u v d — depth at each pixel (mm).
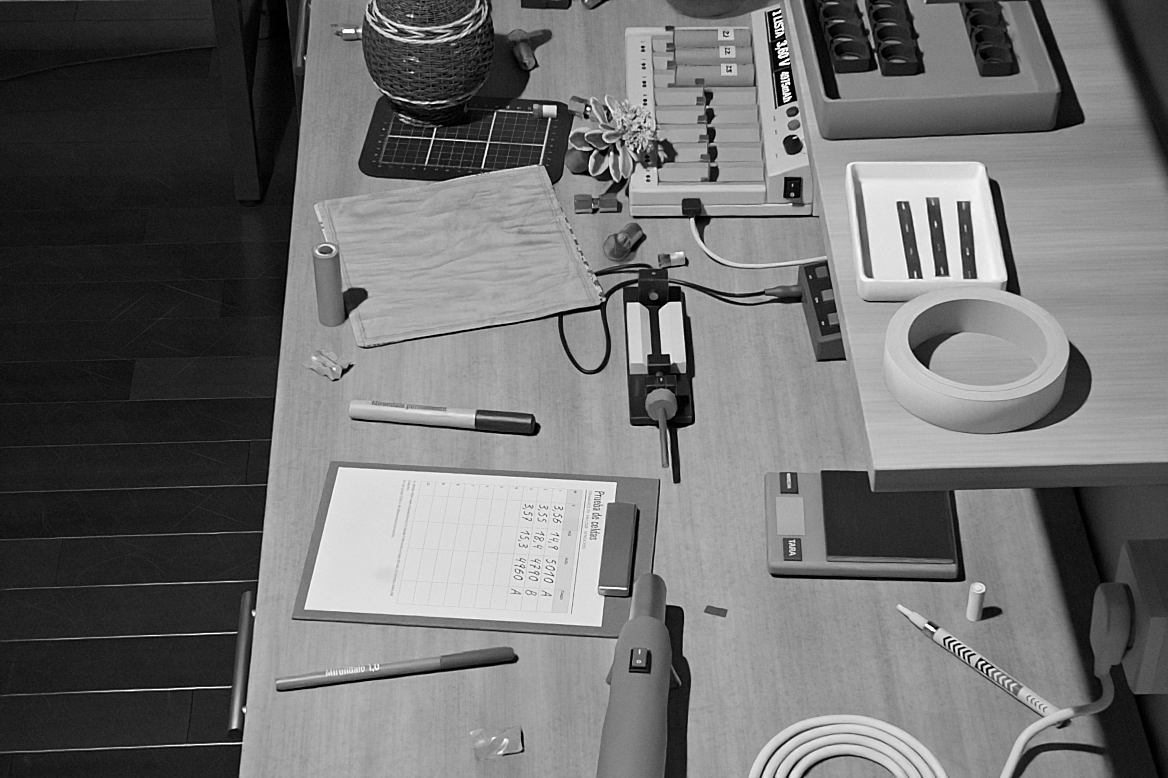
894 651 1630
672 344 1852
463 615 1654
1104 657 1462
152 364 3064
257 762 1560
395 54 2044
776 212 2004
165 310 3149
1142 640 1425
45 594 2752
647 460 1779
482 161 2072
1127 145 1489
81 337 3107
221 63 3168
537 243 1980
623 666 1558
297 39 2369
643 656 1554
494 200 2026
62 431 2967
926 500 1715
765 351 1876
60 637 2700
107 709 2617
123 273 3210
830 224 1430
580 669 1619
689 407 1811
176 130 3467
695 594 1672
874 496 1718
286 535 1721
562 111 2130
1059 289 1380
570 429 1807
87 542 2816
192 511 2855
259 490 2882
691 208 1982
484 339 1890
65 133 3462
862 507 1710
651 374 1820
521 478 1760
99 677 2653
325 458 1784
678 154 2042
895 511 1706
